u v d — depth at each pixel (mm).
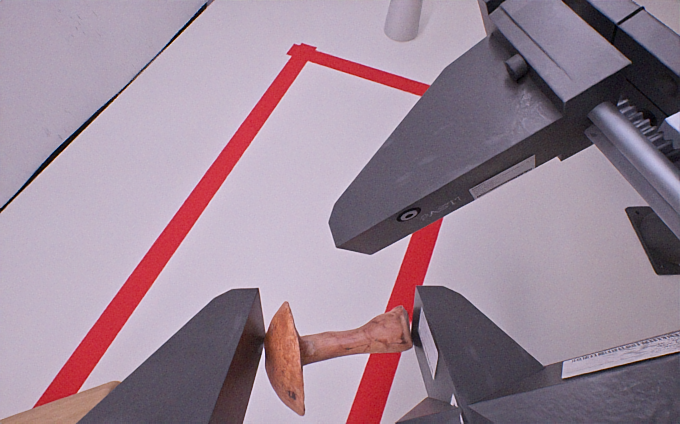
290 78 497
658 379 56
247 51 525
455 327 94
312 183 412
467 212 395
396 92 486
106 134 444
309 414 298
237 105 471
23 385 306
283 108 469
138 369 83
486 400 70
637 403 57
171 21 526
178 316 336
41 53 375
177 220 386
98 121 455
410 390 308
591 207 400
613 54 64
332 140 444
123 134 445
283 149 436
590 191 411
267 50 527
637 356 62
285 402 101
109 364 315
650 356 59
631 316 341
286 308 107
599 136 80
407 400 304
